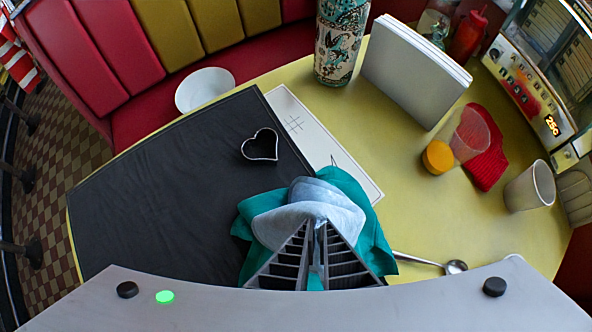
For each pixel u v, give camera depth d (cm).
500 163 30.2
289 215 18.6
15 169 100.9
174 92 78.7
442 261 28.3
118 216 32.5
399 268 28.6
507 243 27.8
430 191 32.6
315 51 35.8
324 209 16.0
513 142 35.2
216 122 38.3
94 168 119.5
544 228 27.4
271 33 88.6
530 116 30.1
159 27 58.7
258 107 39.1
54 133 133.7
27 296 81.4
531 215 29.0
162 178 34.9
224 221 32.1
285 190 29.6
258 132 34.7
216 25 68.6
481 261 27.4
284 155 35.6
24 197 112.5
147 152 36.8
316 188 25.8
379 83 39.2
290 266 9.0
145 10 52.1
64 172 119.4
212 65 82.8
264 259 27.5
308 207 16.6
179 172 35.2
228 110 39.2
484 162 31.3
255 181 34.2
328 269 8.7
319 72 38.4
